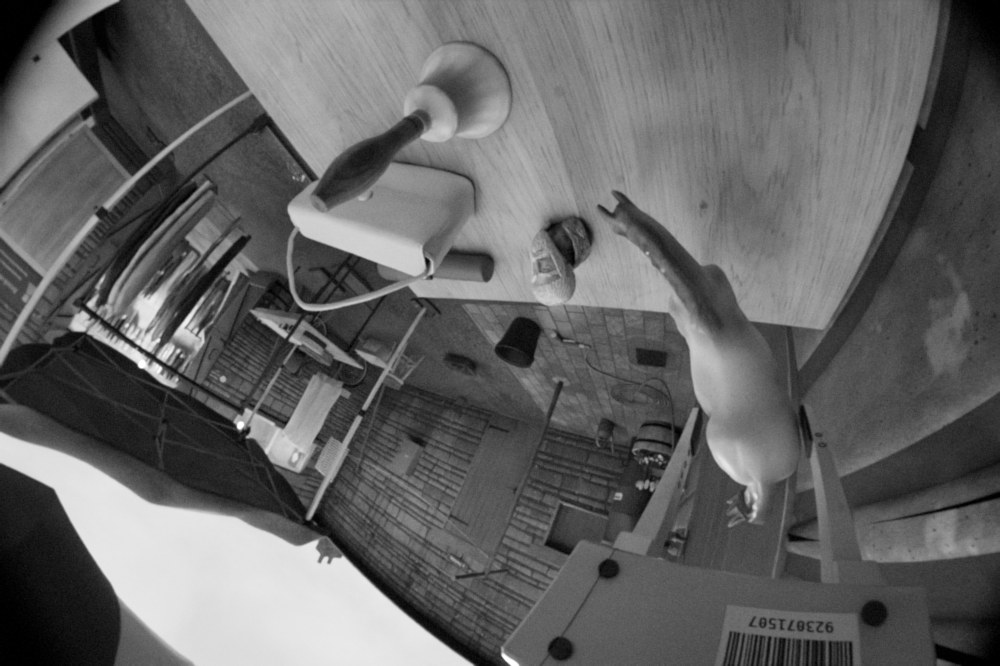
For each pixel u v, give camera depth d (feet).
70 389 2.785
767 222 0.608
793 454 0.365
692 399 6.825
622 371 7.062
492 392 12.895
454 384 14.345
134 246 2.183
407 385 19.673
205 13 0.444
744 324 0.445
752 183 0.553
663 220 0.762
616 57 0.462
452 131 0.592
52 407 1.931
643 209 0.761
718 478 2.219
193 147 5.288
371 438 18.176
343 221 0.798
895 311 0.408
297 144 0.976
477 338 8.709
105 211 1.996
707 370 0.478
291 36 0.553
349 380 17.829
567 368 8.085
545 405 11.612
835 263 0.574
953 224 0.211
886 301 0.444
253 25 0.511
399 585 11.904
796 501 0.788
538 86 0.579
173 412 6.420
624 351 6.307
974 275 0.177
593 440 13.055
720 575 0.187
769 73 0.349
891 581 0.241
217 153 3.283
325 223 0.821
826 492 0.237
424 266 0.827
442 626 10.150
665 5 0.337
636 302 1.091
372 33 0.536
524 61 0.534
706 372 0.481
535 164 0.775
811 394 0.853
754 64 0.351
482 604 10.359
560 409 11.329
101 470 2.095
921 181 0.281
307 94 0.747
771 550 0.794
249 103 3.670
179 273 14.540
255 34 0.542
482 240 1.138
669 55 0.416
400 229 0.783
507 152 0.772
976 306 0.177
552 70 0.535
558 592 0.233
